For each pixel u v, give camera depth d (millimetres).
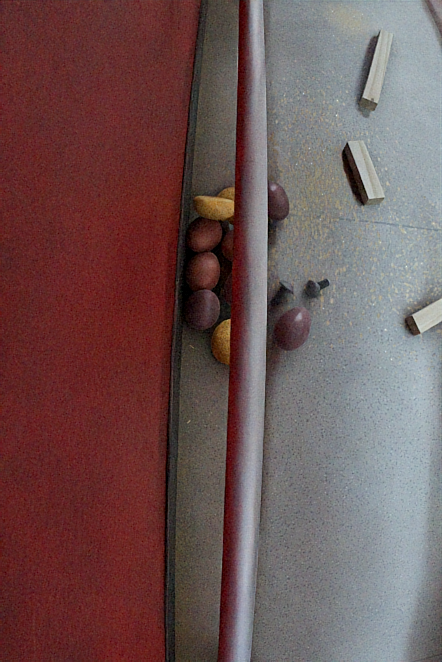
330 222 750
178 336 644
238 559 390
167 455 578
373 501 674
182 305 692
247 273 434
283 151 772
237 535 394
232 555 392
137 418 358
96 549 221
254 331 425
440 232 751
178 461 684
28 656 112
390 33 804
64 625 155
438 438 691
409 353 714
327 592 648
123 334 297
